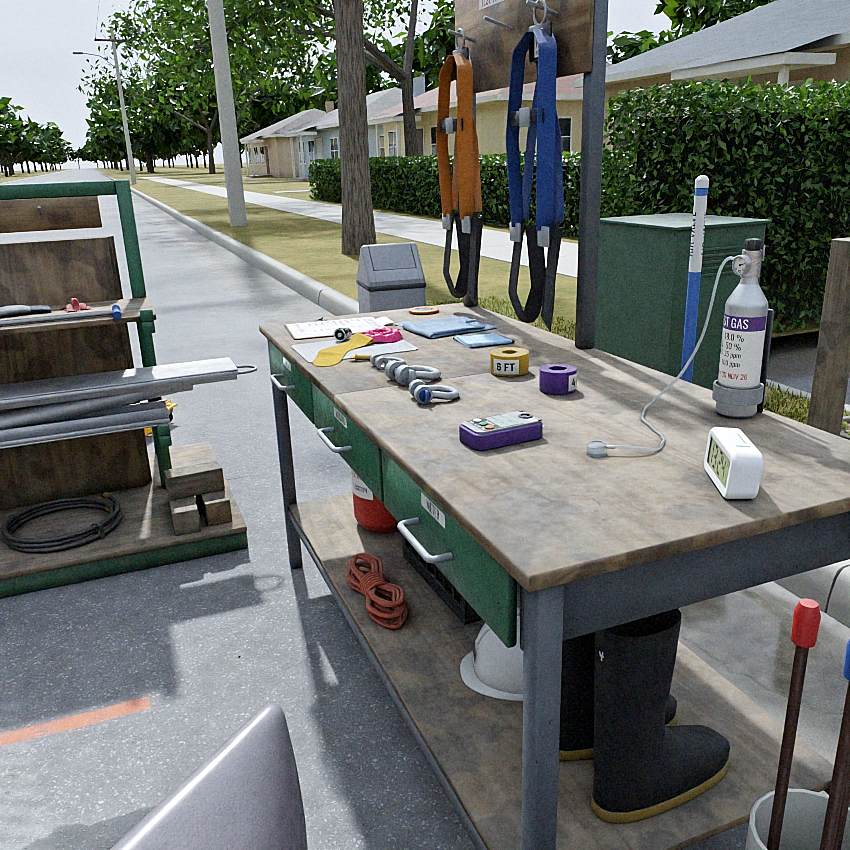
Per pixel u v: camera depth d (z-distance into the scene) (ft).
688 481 3.985
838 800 3.242
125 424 9.103
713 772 4.636
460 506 3.790
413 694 5.574
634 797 4.393
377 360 6.232
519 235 6.813
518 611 5.643
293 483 8.663
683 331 11.643
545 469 4.195
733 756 4.911
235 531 9.293
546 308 6.631
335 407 5.821
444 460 4.365
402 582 7.041
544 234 6.411
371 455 5.124
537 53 6.250
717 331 11.888
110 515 9.284
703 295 11.587
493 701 5.476
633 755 4.311
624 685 4.133
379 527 7.891
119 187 9.232
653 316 11.853
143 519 9.601
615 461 4.271
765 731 5.111
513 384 5.747
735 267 4.665
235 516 9.598
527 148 6.709
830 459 4.200
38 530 9.404
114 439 10.268
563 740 4.862
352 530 8.054
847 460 4.179
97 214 9.240
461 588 3.971
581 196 6.338
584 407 5.182
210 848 2.596
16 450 9.856
